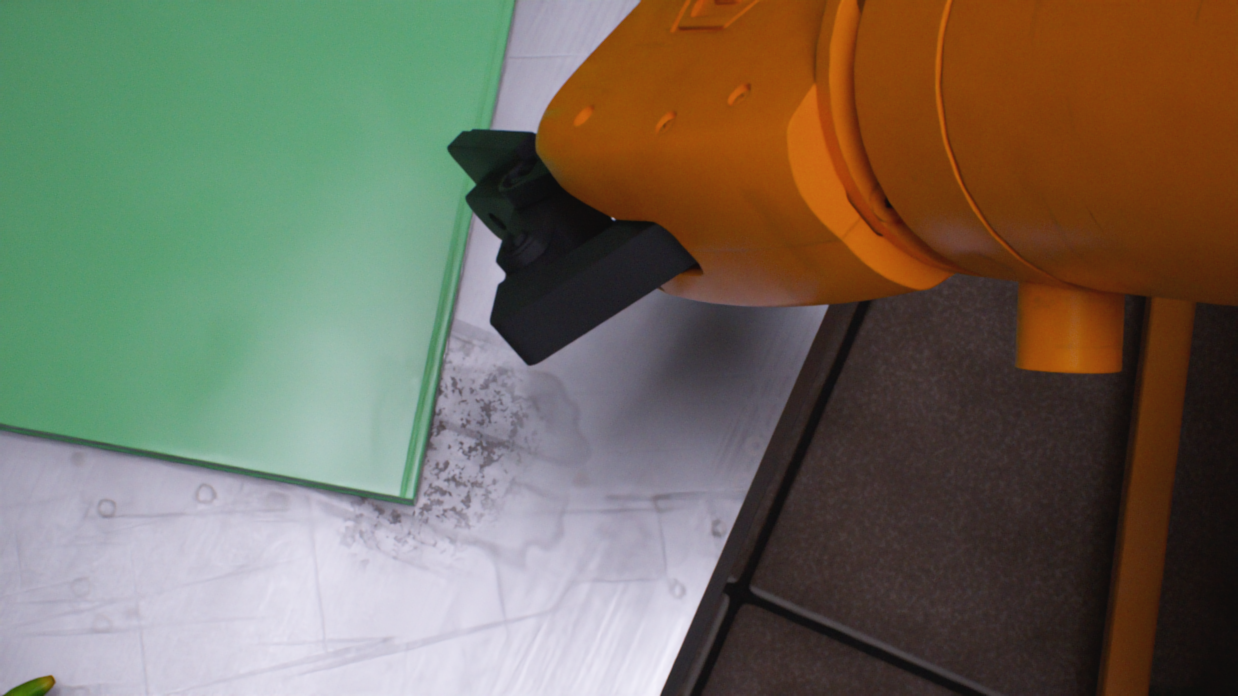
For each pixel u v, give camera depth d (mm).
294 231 830
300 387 821
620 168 596
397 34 843
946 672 1621
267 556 822
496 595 821
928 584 1631
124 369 822
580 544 824
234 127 836
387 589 821
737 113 564
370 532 824
